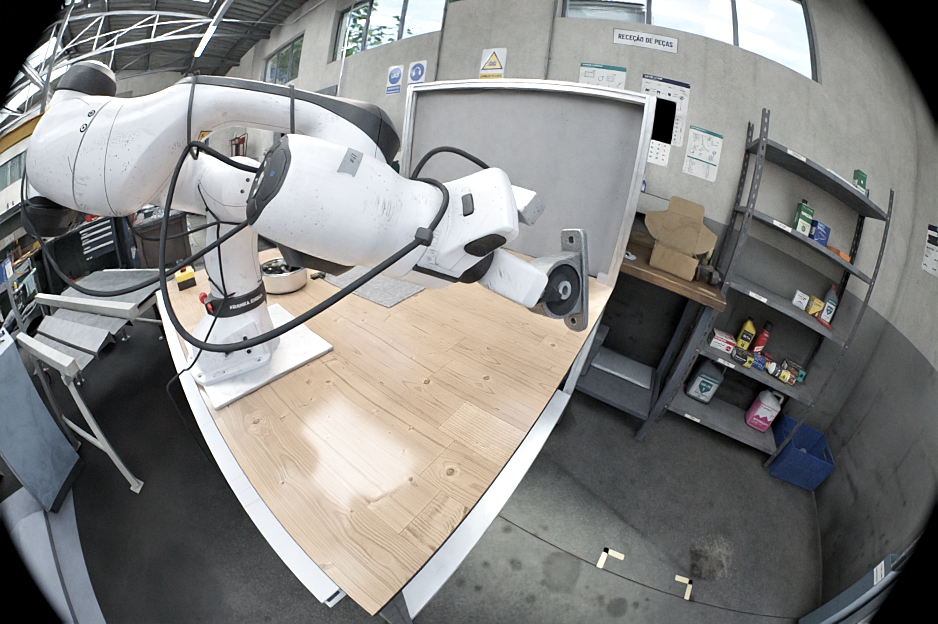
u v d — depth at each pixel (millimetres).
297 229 176
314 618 585
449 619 678
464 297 914
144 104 112
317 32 2545
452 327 757
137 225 1193
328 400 491
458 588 787
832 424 988
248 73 3899
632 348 1917
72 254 1523
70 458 474
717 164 1223
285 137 165
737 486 1108
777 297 1128
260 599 575
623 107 924
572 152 1112
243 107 185
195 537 665
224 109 174
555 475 1266
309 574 239
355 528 306
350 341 652
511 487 964
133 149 117
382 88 2347
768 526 820
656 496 1137
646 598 697
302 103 216
